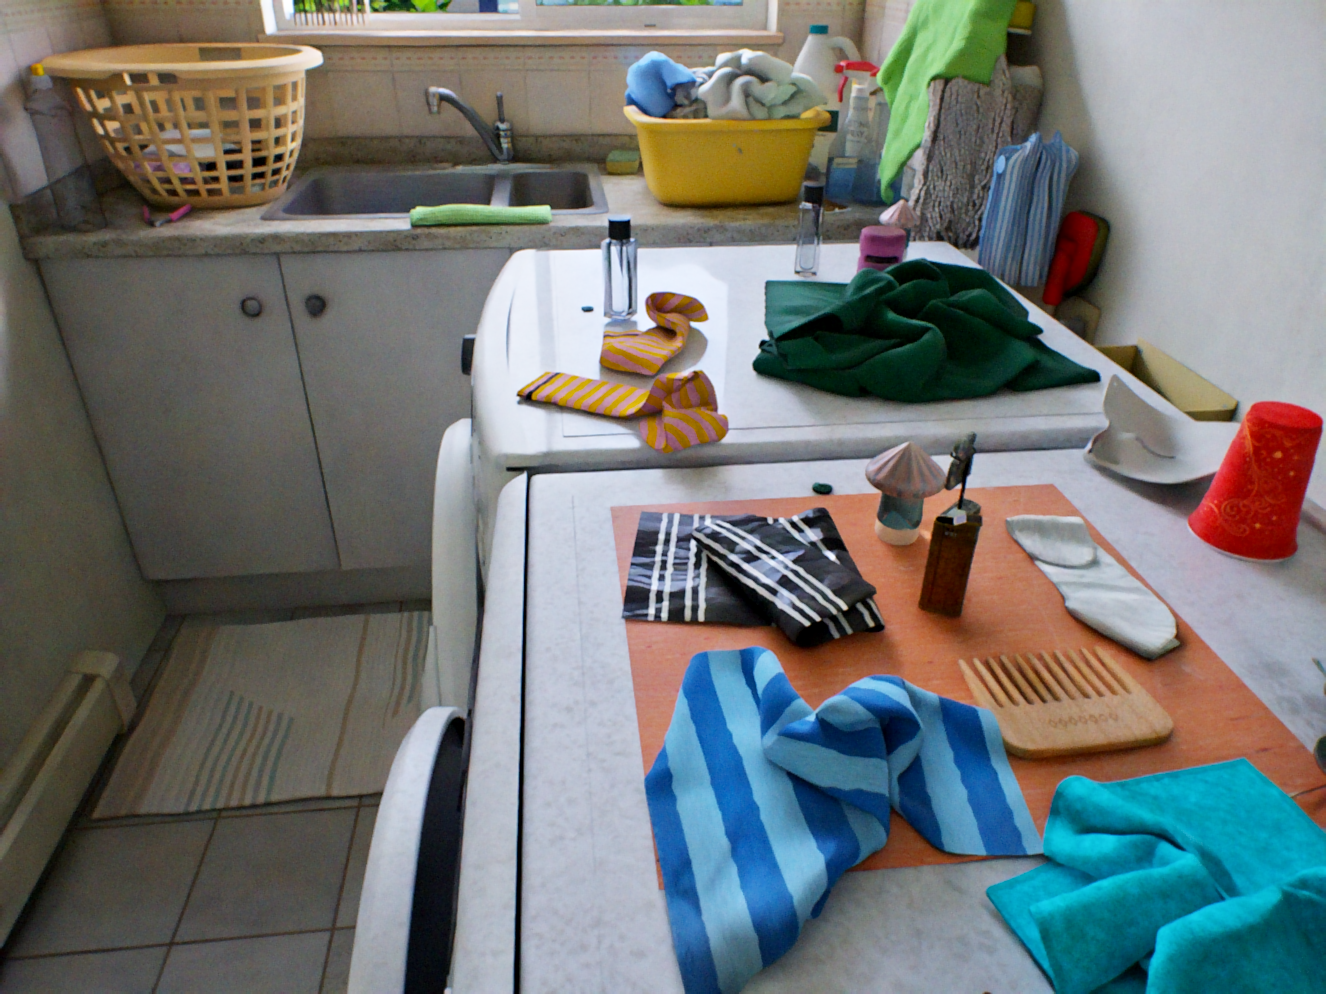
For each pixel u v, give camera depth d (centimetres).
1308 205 95.2
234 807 171.9
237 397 190.1
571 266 137.1
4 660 157.7
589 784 53.1
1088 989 40.5
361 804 173.1
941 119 145.3
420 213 175.4
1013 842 49.4
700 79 183.4
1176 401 116.6
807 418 93.1
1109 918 41.3
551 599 68.2
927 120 147.2
